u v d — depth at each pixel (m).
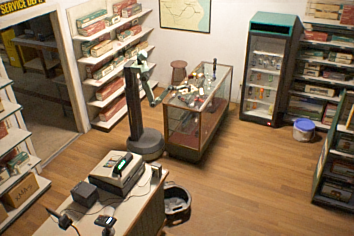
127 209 2.456
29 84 6.510
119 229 2.294
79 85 4.536
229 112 5.299
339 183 3.325
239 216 3.429
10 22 3.219
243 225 3.323
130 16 4.933
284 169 4.049
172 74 5.397
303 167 4.065
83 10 4.235
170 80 6.010
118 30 5.000
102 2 4.574
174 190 3.729
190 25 5.185
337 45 3.966
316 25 4.176
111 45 4.636
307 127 4.451
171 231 3.292
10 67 7.366
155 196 2.810
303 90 4.591
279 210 3.476
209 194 3.727
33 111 5.540
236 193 3.724
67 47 4.106
